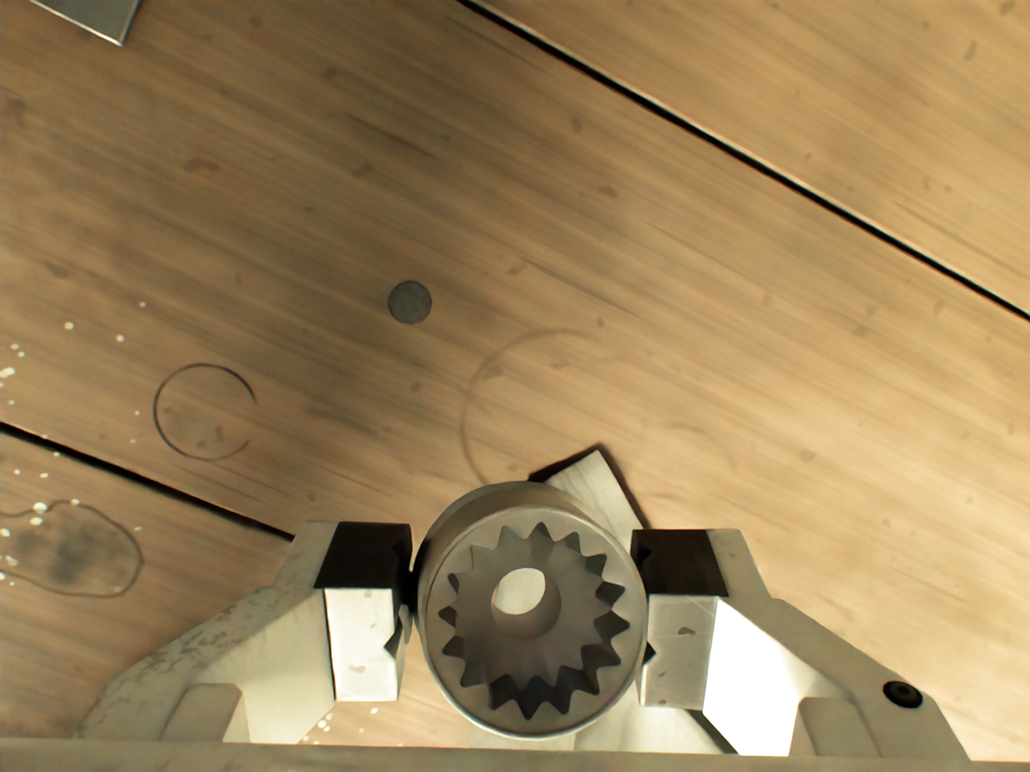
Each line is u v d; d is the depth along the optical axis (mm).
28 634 308
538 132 290
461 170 289
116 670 315
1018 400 337
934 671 363
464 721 339
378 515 314
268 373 297
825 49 296
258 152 280
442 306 299
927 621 356
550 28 282
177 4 267
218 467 302
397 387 304
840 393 327
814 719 77
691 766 63
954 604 356
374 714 333
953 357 329
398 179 287
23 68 265
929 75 302
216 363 294
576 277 303
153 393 294
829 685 82
